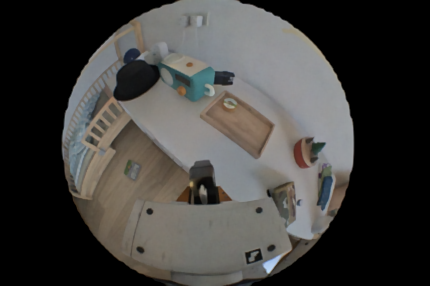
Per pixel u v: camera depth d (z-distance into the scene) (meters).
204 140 0.310
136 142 1.086
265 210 0.079
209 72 0.274
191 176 0.120
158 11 0.165
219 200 0.123
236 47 0.308
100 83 0.835
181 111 0.336
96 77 0.687
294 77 0.256
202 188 0.116
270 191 0.273
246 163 0.296
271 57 0.259
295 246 0.653
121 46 0.623
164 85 0.373
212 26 0.259
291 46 0.164
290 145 0.327
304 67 0.193
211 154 0.298
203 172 0.127
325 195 0.243
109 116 0.769
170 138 0.305
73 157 0.499
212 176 0.119
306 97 0.273
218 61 0.416
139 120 0.317
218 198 0.125
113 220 0.739
